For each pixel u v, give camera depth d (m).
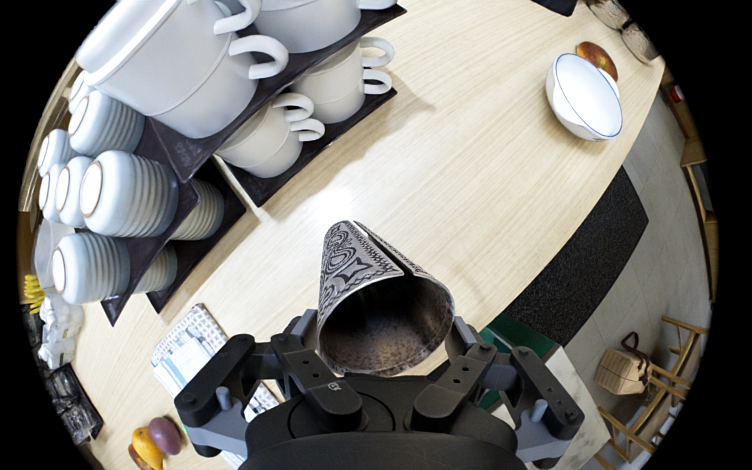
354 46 0.197
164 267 0.293
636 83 0.286
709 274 1.008
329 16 0.139
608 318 1.112
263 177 0.312
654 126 1.054
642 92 0.286
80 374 0.349
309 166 0.315
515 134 0.305
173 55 0.088
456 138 0.308
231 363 0.095
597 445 0.287
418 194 0.311
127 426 0.343
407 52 0.307
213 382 0.081
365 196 0.314
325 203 0.316
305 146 0.311
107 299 0.207
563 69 0.272
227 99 0.150
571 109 0.240
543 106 0.301
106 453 0.358
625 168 1.087
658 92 1.030
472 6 0.300
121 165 0.147
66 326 0.291
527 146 0.304
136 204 0.167
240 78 0.149
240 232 0.320
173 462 0.339
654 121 1.052
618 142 0.295
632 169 1.083
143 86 0.091
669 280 1.078
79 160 0.147
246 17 0.098
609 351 1.080
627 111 0.291
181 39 0.085
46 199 0.140
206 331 0.310
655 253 1.084
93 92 0.141
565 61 0.255
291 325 0.146
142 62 0.076
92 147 0.164
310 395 0.076
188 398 0.068
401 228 0.313
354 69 0.224
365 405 0.082
